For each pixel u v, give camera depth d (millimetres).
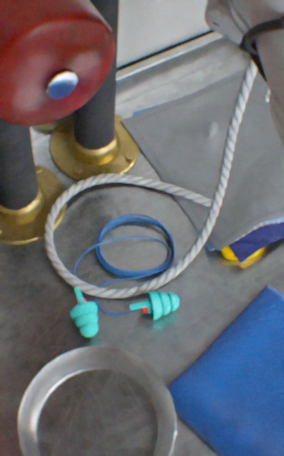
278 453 672
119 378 699
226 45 929
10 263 771
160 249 794
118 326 742
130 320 746
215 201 734
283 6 324
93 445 663
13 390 698
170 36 892
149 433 673
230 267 788
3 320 736
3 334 728
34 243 786
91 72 477
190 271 782
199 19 897
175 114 891
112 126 812
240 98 642
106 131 806
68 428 670
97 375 699
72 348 725
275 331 744
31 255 778
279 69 335
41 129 850
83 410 680
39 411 675
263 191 819
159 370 720
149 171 848
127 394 691
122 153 853
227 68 946
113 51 480
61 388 689
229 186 839
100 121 785
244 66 950
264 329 741
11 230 786
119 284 767
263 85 929
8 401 692
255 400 705
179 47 890
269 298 756
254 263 793
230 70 944
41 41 431
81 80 478
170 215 818
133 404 687
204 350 735
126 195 828
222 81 929
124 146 859
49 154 851
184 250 795
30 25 425
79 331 720
